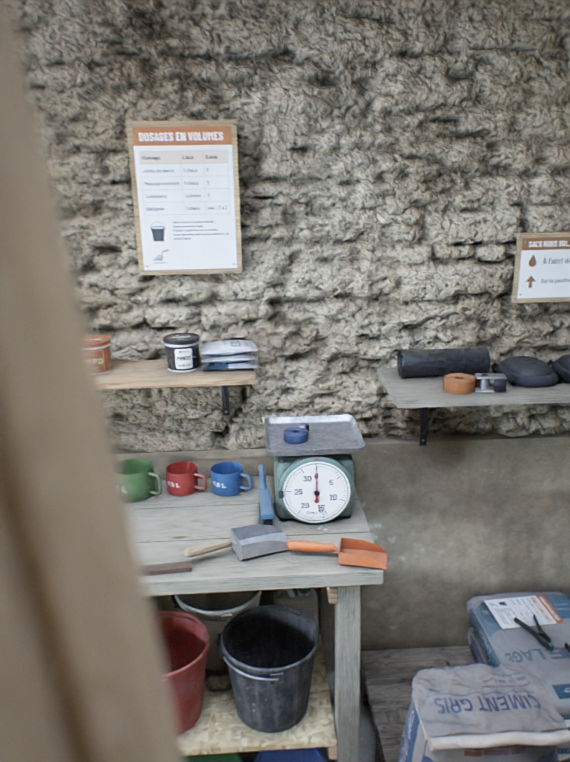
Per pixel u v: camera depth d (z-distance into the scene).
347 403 2.232
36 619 0.207
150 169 1.935
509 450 2.284
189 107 1.949
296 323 2.175
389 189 2.025
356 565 1.746
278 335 2.155
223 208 1.979
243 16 1.881
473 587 2.447
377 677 2.358
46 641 0.209
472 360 2.035
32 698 0.178
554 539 2.403
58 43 1.836
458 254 2.071
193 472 2.116
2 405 0.186
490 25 1.902
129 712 0.263
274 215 2.049
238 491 2.123
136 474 2.059
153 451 2.216
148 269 2.020
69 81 1.896
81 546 0.234
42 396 0.216
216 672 2.172
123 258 2.054
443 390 1.949
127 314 2.108
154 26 1.900
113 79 1.894
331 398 2.240
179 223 1.985
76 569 0.225
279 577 1.711
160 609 2.395
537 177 2.055
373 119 1.979
